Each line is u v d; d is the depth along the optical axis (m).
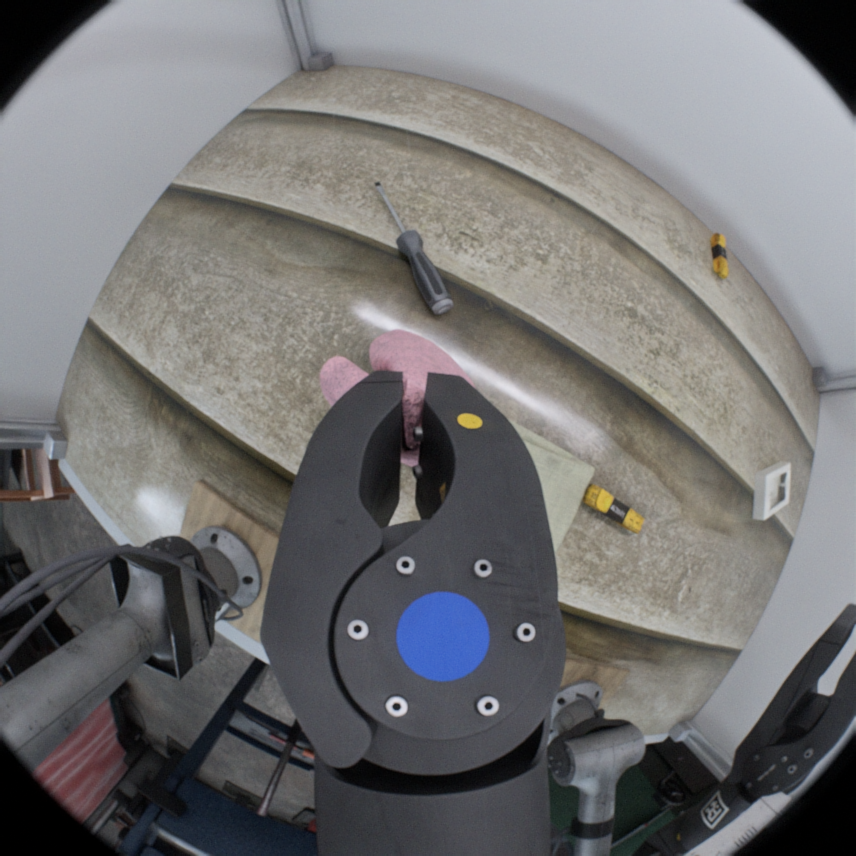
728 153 0.191
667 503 0.320
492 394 0.317
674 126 0.220
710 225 0.336
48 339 0.233
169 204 0.313
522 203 0.328
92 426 0.296
